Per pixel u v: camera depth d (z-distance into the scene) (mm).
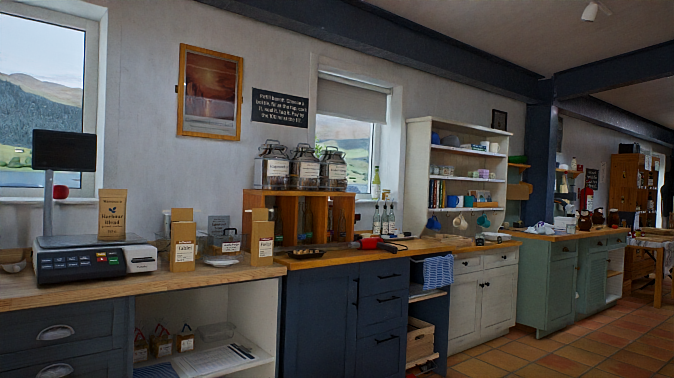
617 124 5664
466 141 3680
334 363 2167
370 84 3070
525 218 4359
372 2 2644
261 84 2405
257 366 2021
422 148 3067
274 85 2459
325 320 2118
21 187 1914
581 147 5302
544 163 4215
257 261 1822
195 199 2189
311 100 2623
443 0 2645
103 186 1910
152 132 2040
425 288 2508
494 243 3425
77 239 1628
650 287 5697
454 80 3426
